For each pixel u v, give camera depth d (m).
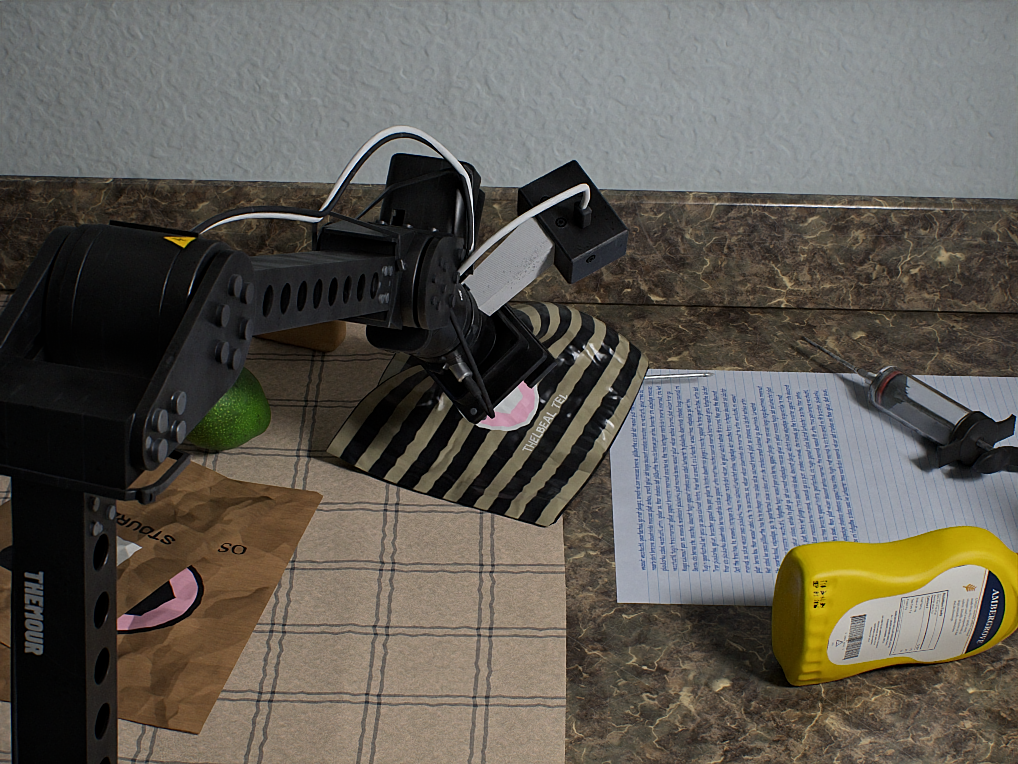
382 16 1.686
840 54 1.698
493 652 1.413
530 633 1.430
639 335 1.760
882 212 1.748
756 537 1.530
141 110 1.731
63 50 1.705
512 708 1.367
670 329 1.769
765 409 1.670
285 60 1.707
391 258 1.292
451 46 1.699
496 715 1.361
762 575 1.493
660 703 1.379
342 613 1.443
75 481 0.887
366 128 1.736
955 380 1.711
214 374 0.949
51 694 0.930
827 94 1.716
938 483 1.591
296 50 1.702
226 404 1.540
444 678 1.390
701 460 1.610
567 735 1.352
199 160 1.753
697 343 1.751
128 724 1.345
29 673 0.928
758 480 1.589
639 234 1.761
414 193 1.406
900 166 1.748
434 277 1.329
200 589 1.460
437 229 1.391
